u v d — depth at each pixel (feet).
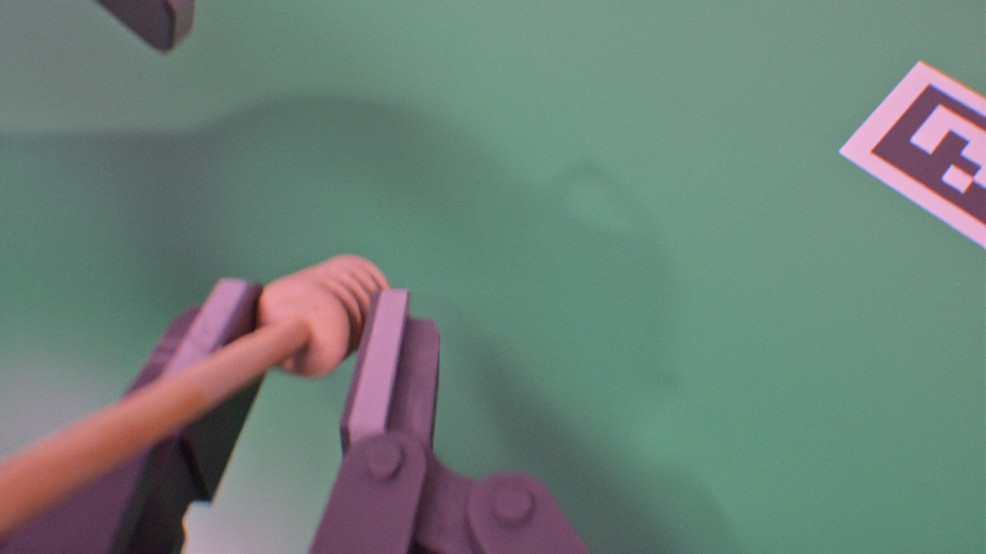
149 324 0.693
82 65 0.866
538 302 0.723
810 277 0.753
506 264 0.745
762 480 0.639
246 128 0.825
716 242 0.771
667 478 0.637
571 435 0.653
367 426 0.313
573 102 0.868
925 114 0.882
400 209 0.775
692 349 0.703
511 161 0.817
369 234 0.757
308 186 0.786
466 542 0.280
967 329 0.728
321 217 0.766
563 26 0.938
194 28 0.907
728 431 0.661
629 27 0.943
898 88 0.904
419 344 0.383
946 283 0.756
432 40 0.914
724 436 0.659
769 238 0.776
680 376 0.688
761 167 0.828
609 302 0.727
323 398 0.661
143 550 0.305
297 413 0.653
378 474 0.282
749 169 0.825
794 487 0.637
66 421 0.640
